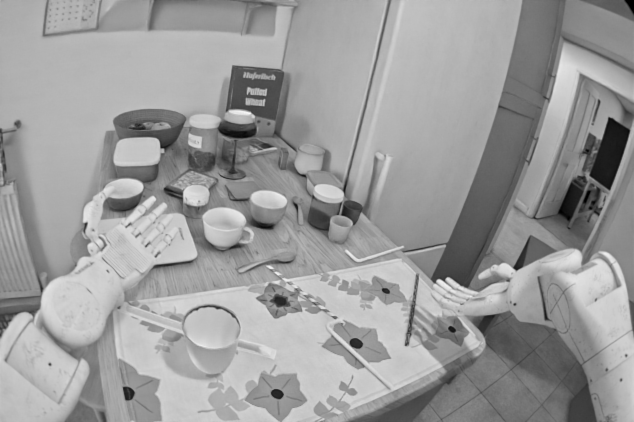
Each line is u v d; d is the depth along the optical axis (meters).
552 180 3.579
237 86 1.236
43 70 0.947
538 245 1.439
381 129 0.959
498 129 1.350
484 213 1.652
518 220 3.659
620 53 1.385
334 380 0.511
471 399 1.506
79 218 1.339
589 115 3.374
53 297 0.284
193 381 0.460
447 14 0.828
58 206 1.260
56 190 1.222
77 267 0.351
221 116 1.413
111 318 0.517
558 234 3.621
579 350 0.284
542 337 1.965
